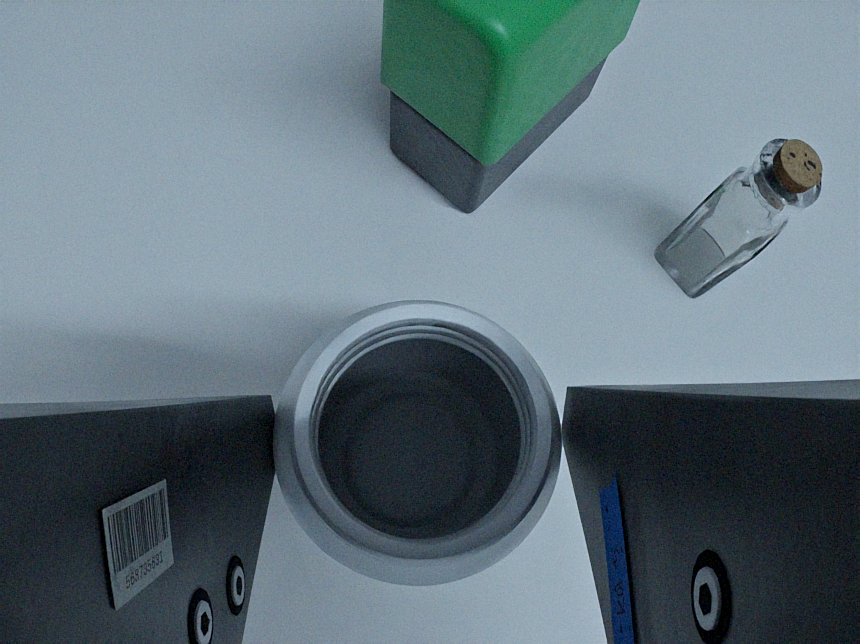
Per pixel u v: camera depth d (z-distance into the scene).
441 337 0.106
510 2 0.114
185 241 0.184
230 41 0.203
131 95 0.196
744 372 0.183
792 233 0.196
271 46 0.203
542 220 0.192
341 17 0.208
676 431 0.058
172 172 0.190
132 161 0.190
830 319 0.189
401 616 0.161
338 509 0.085
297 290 0.182
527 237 0.190
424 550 0.085
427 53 0.132
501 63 0.118
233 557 0.080
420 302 0.112
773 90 0.212
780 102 0.210
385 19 0.133
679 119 0.205
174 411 0.065
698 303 0.188
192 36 0.203
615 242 0.191
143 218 0.185
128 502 0.052
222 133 0.194
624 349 0.183
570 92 0.175
